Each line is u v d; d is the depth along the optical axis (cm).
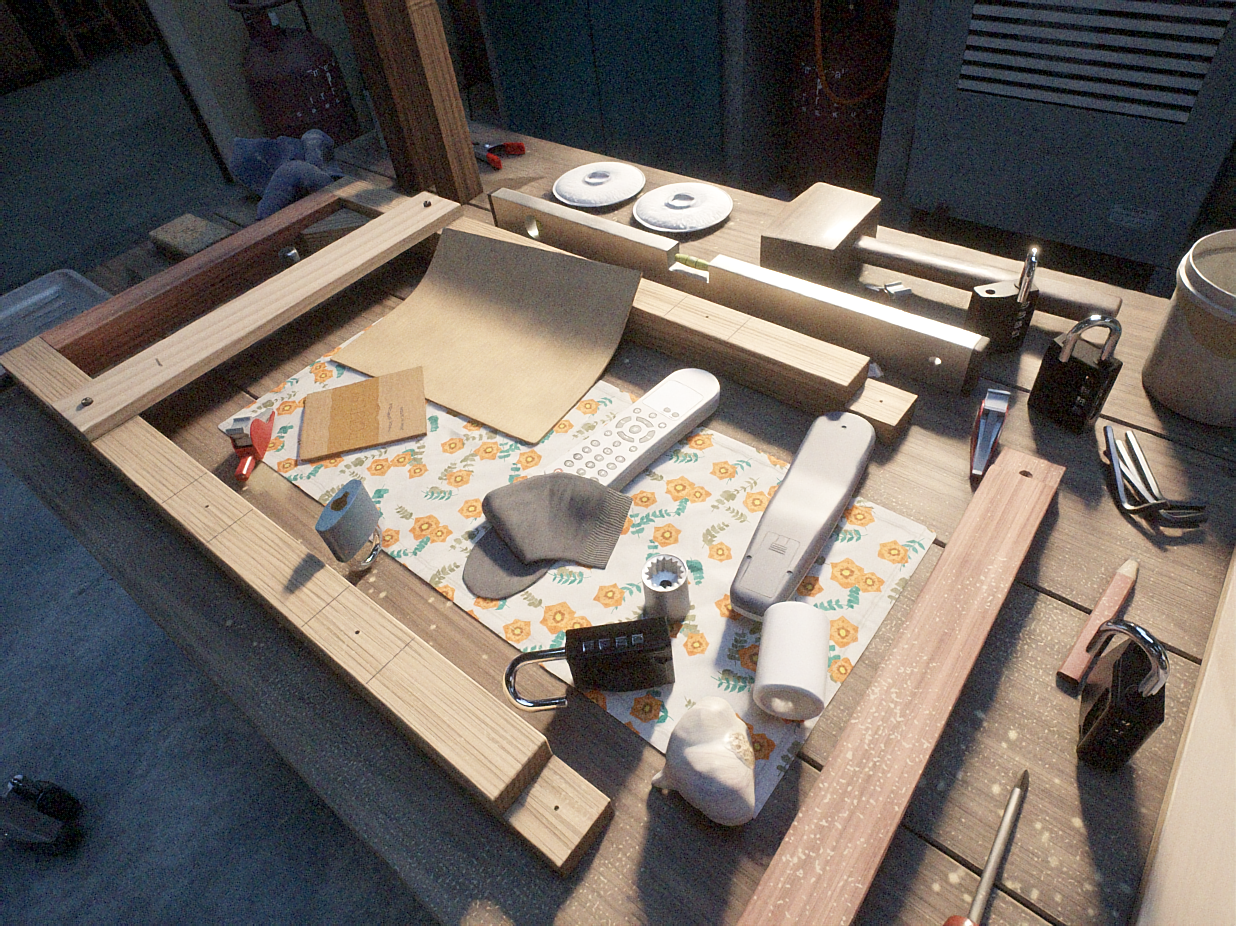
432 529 62.7
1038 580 53.7
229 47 261.9
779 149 247.0
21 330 91.4
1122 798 43.3
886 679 45.1
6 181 324.6
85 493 70.3
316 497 66.6
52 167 330.4
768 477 62.9
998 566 49.7
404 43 89.3
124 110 373.3
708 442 66.4
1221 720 44.3
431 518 63.6
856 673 50.2
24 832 114.4
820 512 56.2
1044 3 151.5
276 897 114.5
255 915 113.0
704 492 62.5
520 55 259.7
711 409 68.0
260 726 52.0
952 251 83.2
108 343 83.6
